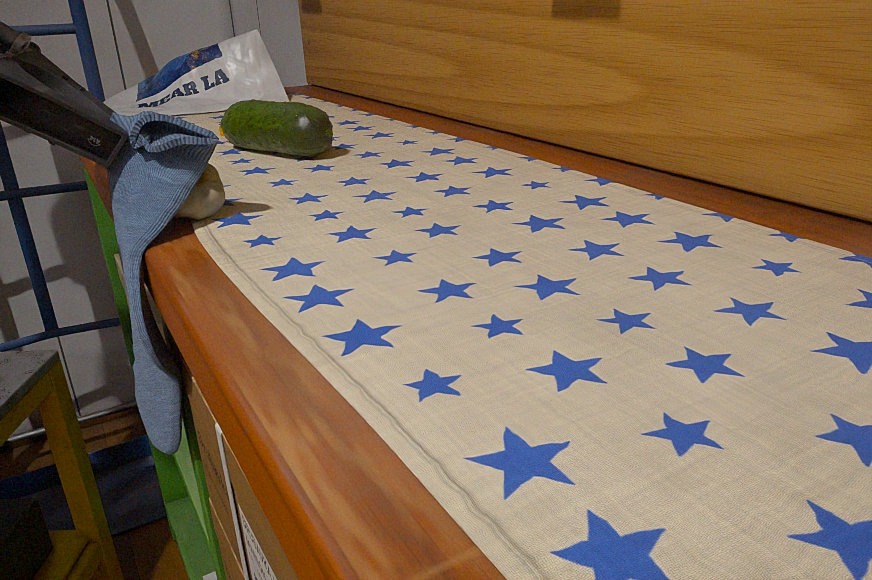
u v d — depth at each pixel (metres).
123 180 0.444
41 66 0.435
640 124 0.551
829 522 0.188
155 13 1.468
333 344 0.294
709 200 0.474
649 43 0.525
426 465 0.217
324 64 1.088
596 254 0.382
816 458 0.214
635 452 0.219
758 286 0.335
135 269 0.419
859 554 0.177
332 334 0.303
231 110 0.662
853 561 0.175
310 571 0.204
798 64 0.428
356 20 0.953
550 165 0.577
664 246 0.390
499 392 0.255
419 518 0.197
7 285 1.492
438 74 0.799
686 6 0.489
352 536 0.192
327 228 0.442
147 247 0.425
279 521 0.230
